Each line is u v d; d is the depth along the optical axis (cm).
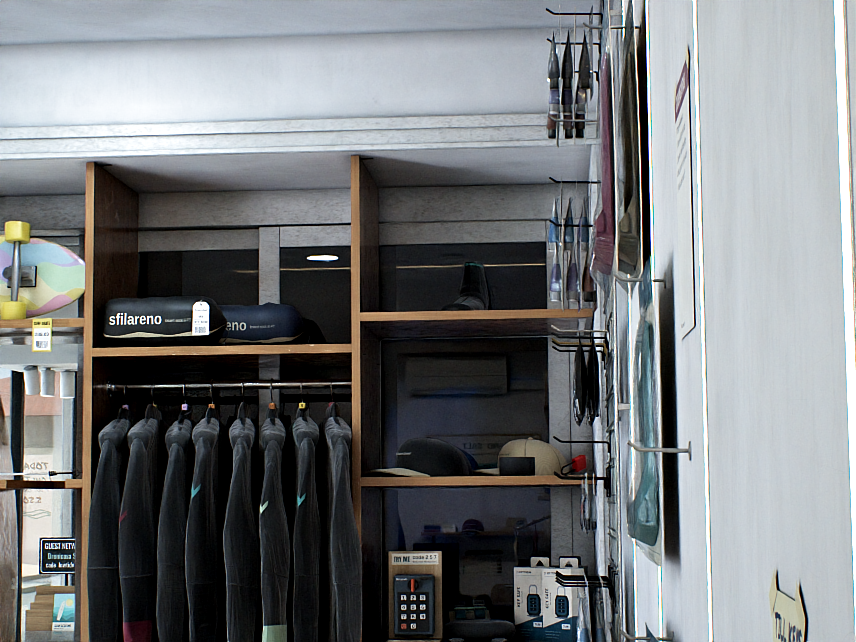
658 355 247.3
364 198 441.3
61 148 432.9
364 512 429.4
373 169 451.3
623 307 375.1
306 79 430.8
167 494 415.7
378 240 474.3
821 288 93.8
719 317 153.2
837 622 90.3
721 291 150.9
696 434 181.1
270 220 479.0
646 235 274.6
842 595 88.5
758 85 121.1
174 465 420.1
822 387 94.1
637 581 328.6
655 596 266.0
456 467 428.5
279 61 431.8
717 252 154.1
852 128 83.2
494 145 423.4
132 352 430.8
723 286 149.0
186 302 434.2
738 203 135.7
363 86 429.4
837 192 88.0
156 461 439.3
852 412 83.5
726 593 151.0
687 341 191.5
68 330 441.8
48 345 432.5
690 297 184.0
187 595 411.5
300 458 419.2
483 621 433.4
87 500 428.0
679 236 198.8
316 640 414.4
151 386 444.3
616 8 386.6
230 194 480.7
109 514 420.4
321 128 426.9
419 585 424.2
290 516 455.9
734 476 142.4
